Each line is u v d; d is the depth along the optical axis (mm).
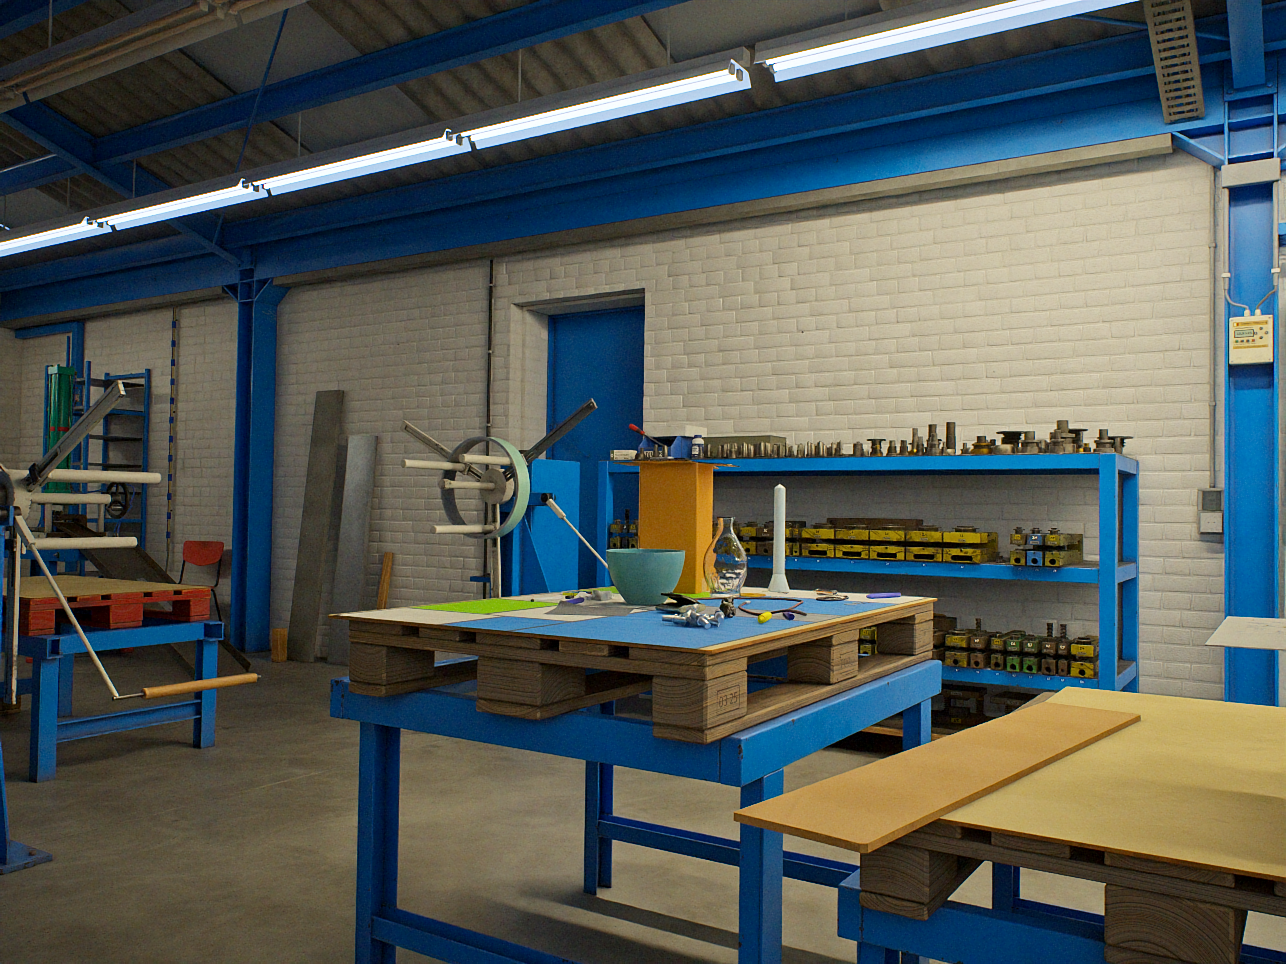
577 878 3092
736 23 4920
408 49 5282
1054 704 2251
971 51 4672
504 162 6251
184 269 8171
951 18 3847
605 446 6737
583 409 4661
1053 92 4741
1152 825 1419
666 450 5359
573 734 1868
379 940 2316
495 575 4902
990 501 5038
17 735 4864
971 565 4393
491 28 4990
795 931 2725
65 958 2500
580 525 6823
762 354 5710
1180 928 1285
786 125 5208
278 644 7217
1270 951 2147
